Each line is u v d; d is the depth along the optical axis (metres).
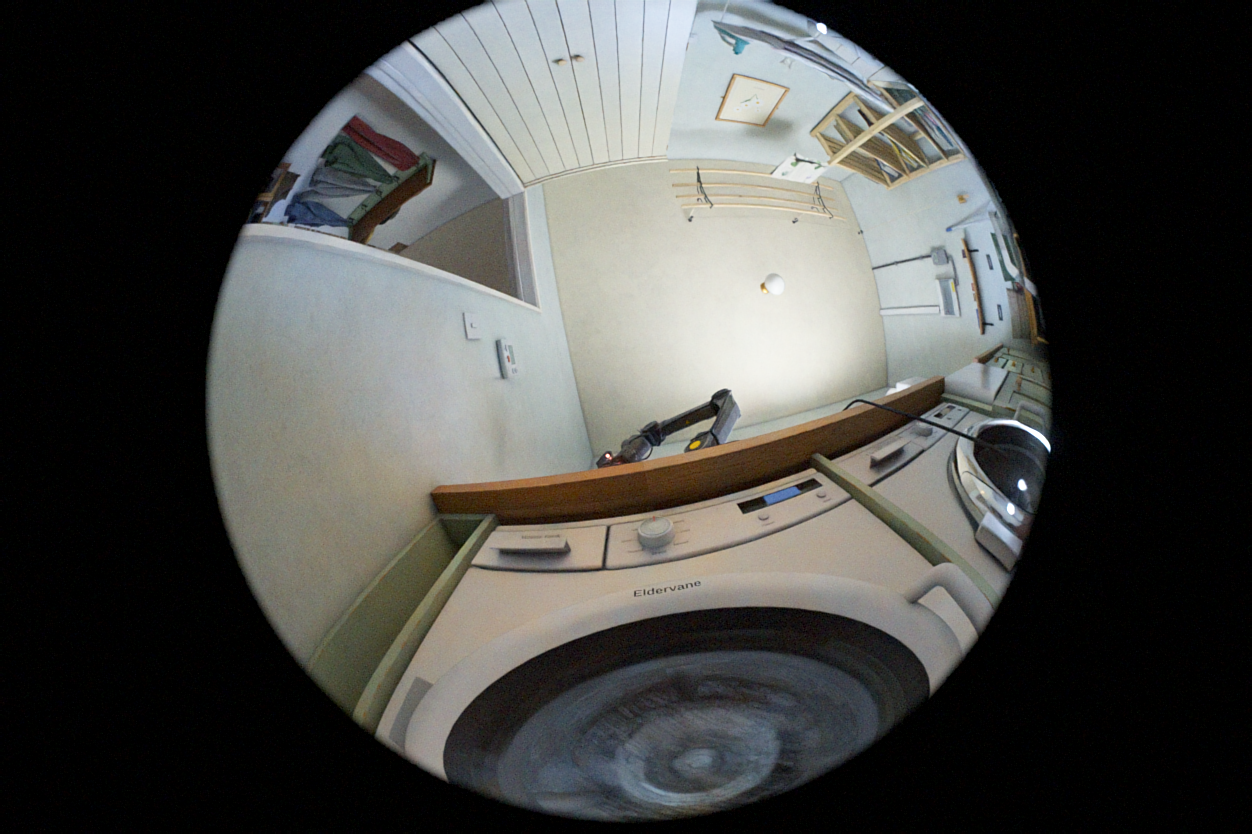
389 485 0.339
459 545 0.463
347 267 0.243
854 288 1.950
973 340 0.708
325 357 0.220
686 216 1.892
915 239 1.058
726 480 0.431
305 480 0.149
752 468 0.427
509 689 0.103
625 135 0.983
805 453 0.423
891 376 2.036
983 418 0.194
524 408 1.090
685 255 1.964
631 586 0.264
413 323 0.471
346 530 0.203
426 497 0.435
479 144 0.718
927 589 0.058
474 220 1.874
